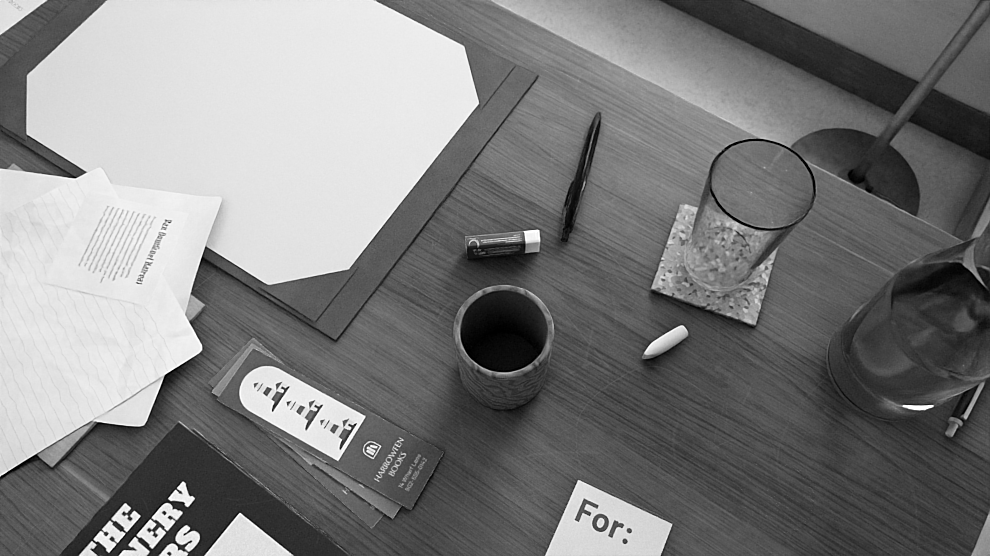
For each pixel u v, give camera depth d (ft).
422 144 2.438
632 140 2.455
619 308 2.238
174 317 2.200
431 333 2.210
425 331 2.213
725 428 2.104
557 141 2.455
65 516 2.021
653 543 1.963
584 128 2.473
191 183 2.386
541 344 2.063
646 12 5.803
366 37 2.599
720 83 5.555
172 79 2.535
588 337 2.205
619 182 2.397
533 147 2.446
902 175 5.181
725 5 5.528
